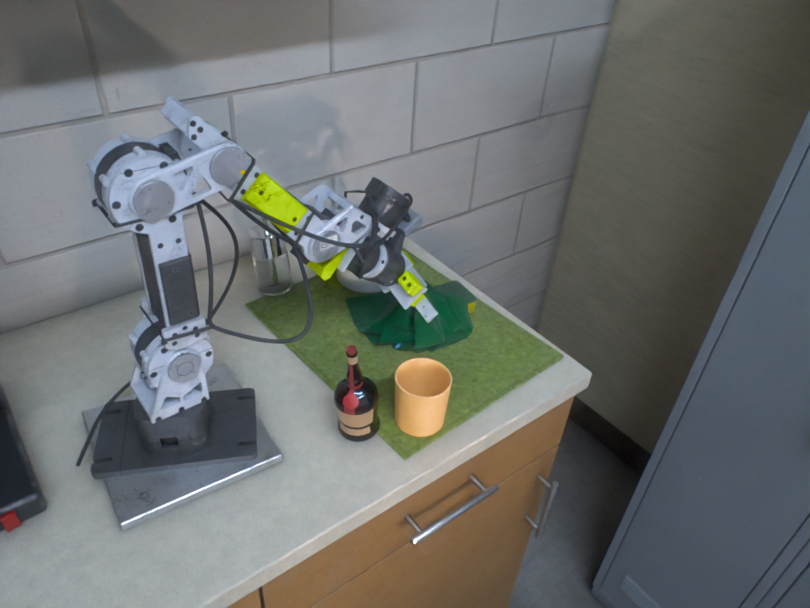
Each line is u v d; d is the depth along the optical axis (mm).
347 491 842
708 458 1226
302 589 873
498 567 1340
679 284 1669
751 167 1420
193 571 745
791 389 1045
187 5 964
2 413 870
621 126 1648
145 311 789
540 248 1926
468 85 1399
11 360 1005
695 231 1581
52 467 850
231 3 1002
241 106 1103
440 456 896
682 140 1528
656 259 1699
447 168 1496
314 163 1259
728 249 1528
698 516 1295
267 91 1117
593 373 2032
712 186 1507
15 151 927
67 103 935
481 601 1392
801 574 1150
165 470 836
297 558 786
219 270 1224
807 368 1012
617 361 1933
